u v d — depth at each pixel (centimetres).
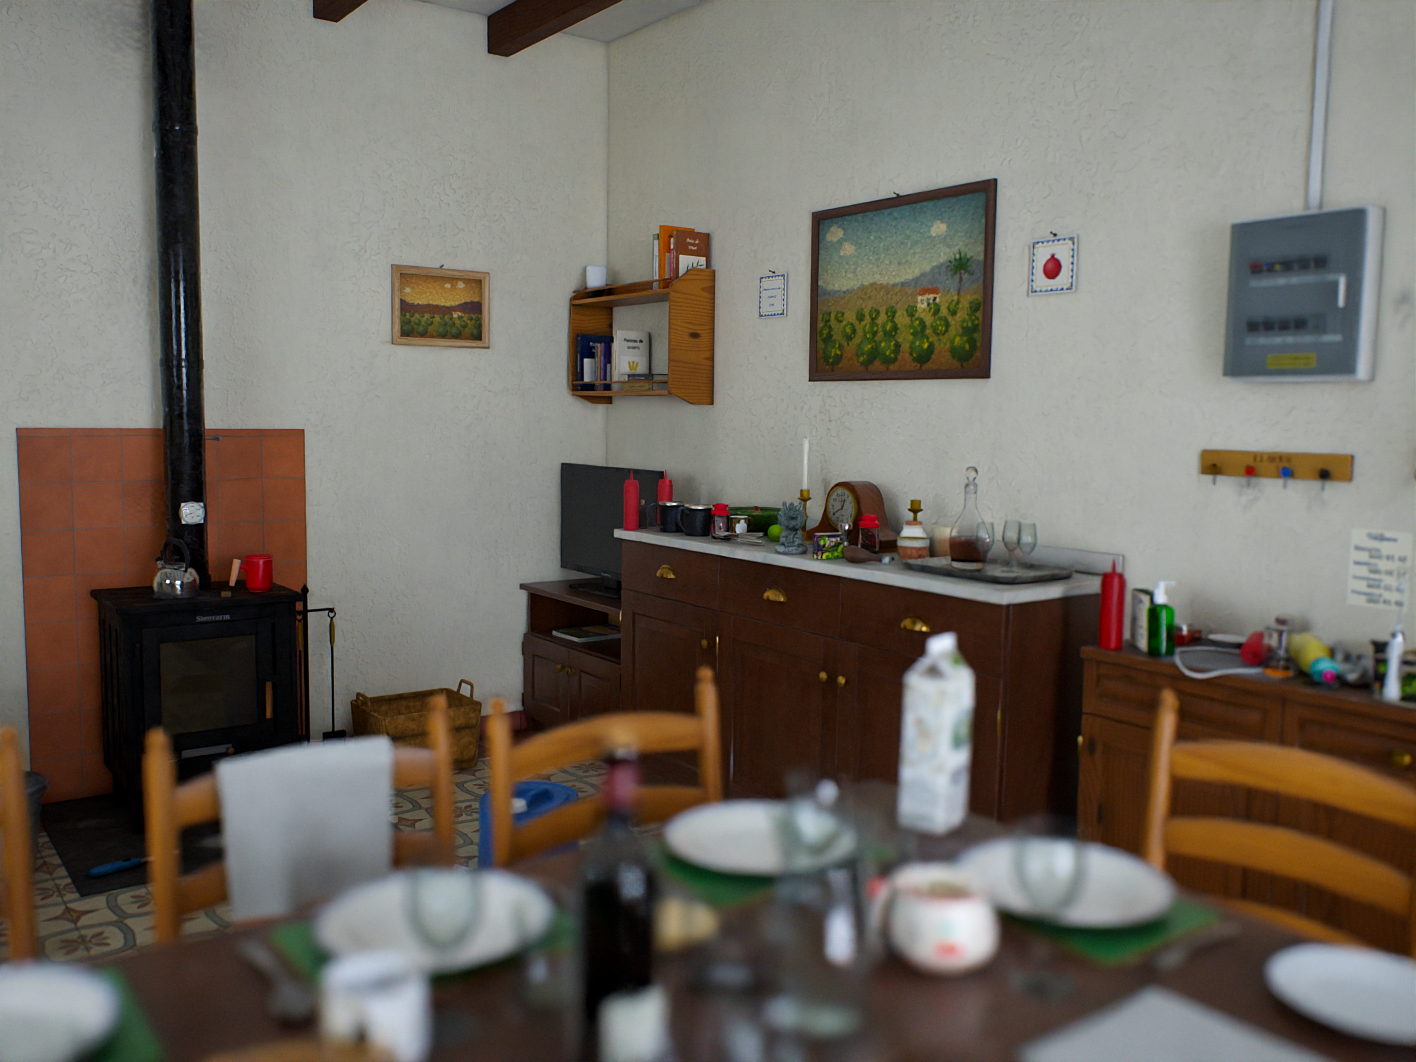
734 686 378.8
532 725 506.0
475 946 127.4
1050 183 328.3
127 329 406.5
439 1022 113.6
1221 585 293.6
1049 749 304.1
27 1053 105.1
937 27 358.2
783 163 417.3
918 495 373.4
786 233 417.8
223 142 419.0
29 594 395.4
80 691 406.9
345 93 442.1
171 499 396.3
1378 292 260.4
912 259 369.7
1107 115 313.0
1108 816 283.3
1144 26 303.2
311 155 436.9
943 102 357.7
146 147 405.0
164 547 386.0
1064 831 310.8
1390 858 231.7
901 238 372.9
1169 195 299.9
